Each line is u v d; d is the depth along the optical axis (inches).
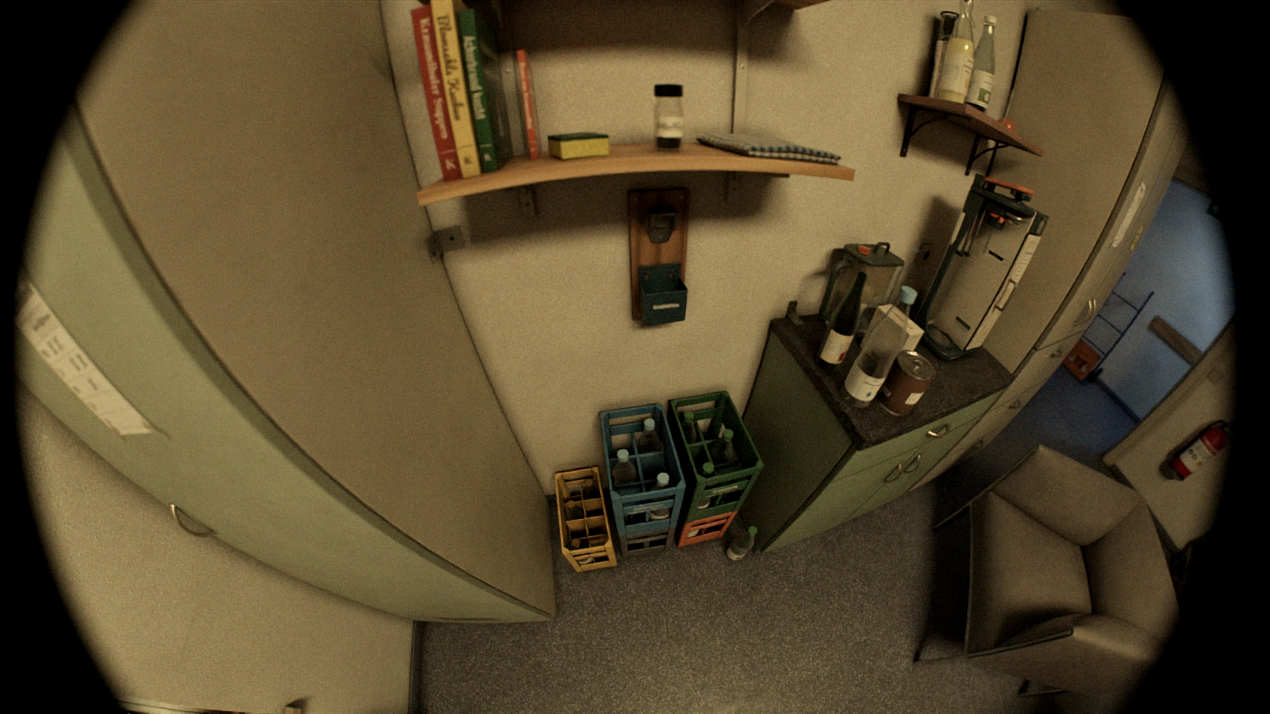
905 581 38.02
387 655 28.12
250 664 11.24
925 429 26.10
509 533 31.33
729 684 32.13
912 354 23.50
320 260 10.82
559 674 34.33
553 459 47.57
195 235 4.73
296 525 11.64
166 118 2.85
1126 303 44.75
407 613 31.20
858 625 34.90
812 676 30.84
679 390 41.79
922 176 25.85
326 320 11.22
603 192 24.61
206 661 7.87
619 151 17.81
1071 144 13.28
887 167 25.13
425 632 37.04
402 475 15.58
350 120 11.72
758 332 37.48
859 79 19.30
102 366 3.50
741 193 26.15
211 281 5.48
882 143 23.40
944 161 24.57
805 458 32.05
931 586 35.95
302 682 15.03
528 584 32.79
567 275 28.99
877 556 42.57
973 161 24.41
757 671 32.97
